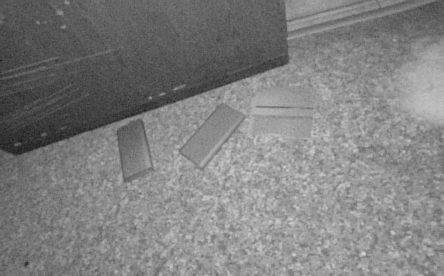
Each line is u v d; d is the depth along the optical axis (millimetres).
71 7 614
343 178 650
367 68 780
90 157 907
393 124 680
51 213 839
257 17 712
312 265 581
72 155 934
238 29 731
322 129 726
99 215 787
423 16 814
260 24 730
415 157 629
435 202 576
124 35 690
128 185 810
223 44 761
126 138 870
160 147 847
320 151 698
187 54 767
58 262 750
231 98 864
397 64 759
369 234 580
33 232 823
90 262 724
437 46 753
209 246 659
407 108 690
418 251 544
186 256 663
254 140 767
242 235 650
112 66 759
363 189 626
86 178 868
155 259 680
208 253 652
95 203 812
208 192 728
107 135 935
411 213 577
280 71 862
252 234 645
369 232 582
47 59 708
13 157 1013
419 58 750
